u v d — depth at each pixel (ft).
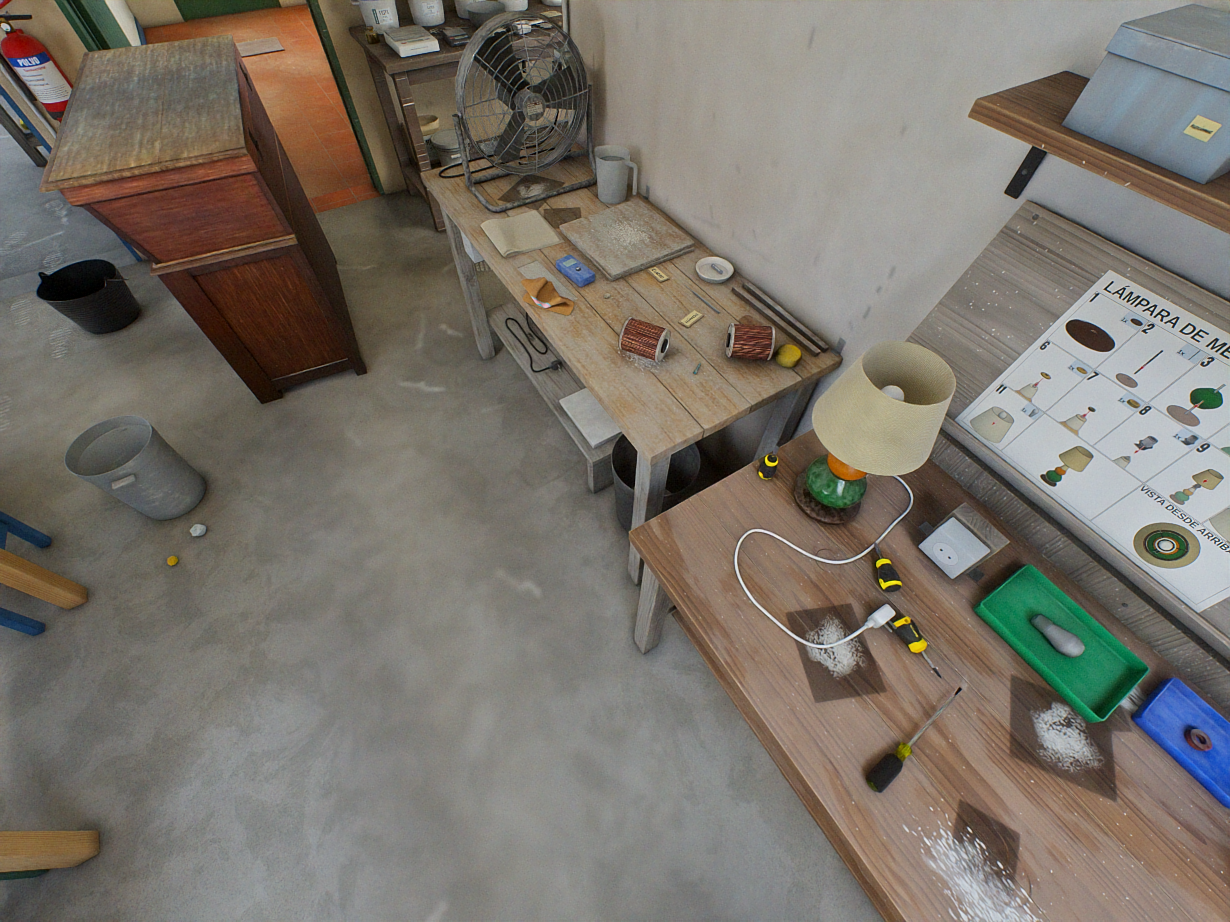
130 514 6.488
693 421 3.899
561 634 5.720
